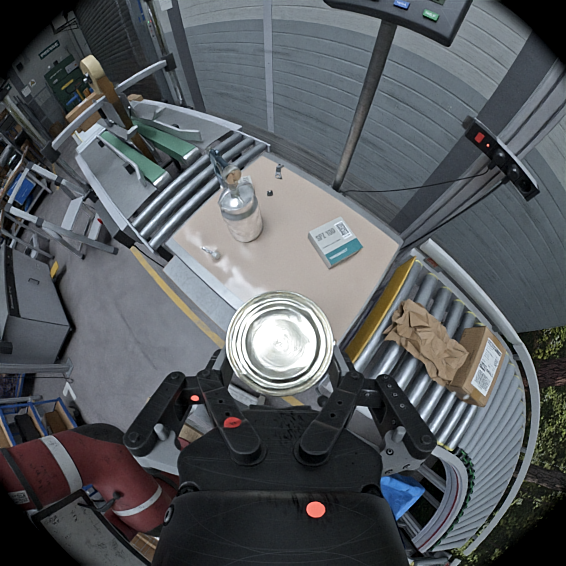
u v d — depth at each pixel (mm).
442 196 524
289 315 146
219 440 66
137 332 1286
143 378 1197
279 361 136
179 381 98
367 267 564
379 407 103
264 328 142
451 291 549
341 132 1132
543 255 586
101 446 185
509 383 442
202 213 598
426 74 479
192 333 1306
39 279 1040
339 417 75
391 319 524
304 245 576
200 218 593
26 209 1391
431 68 435
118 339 1260
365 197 1505
